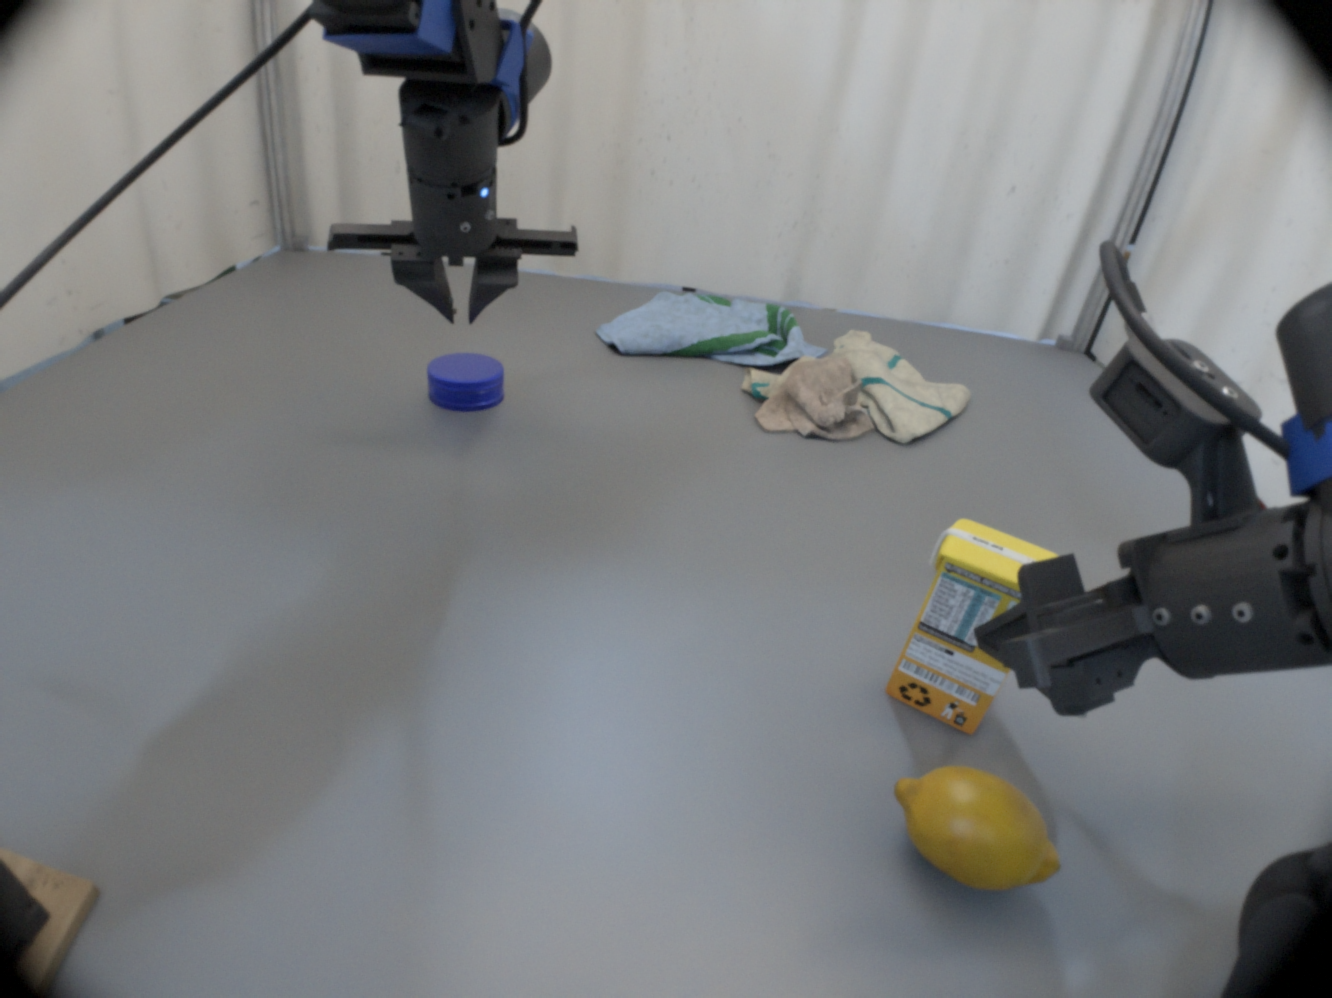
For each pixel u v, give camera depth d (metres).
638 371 0.735
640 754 0.333
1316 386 0.186
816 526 0.519
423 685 0.354
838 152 0.910
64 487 0.456
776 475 0.578
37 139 0.551
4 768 0.275
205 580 0.398
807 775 0.333
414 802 0.298
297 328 0.740
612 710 0.354
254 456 0.517
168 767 0.293
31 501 0.438
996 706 0.382
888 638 0.422
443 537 0.460
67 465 0.479
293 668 0.353
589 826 0.299
